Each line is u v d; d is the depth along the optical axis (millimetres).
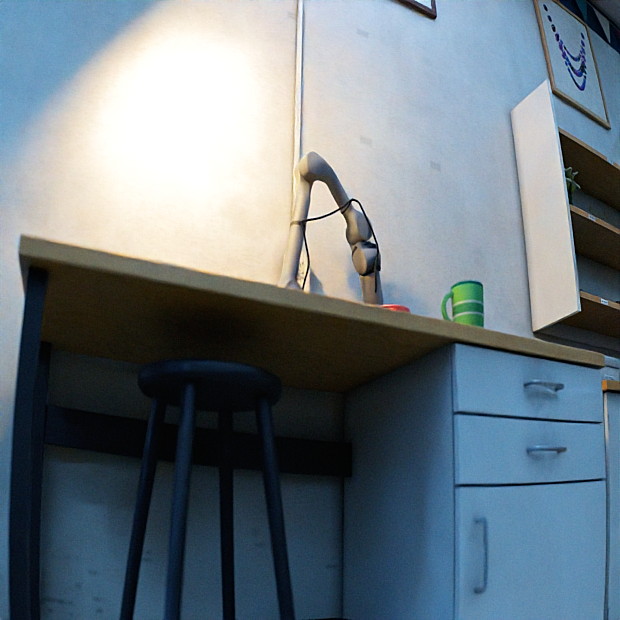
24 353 965
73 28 1713
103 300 1148
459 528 1236
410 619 1351
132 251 1656
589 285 2523
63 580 1370
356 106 2136
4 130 1547
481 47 2564
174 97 1820
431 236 2154
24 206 1536
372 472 1619
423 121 2271
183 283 1077
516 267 2328
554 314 2177
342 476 1729
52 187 1585
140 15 1830
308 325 1259
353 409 1769
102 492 1474
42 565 1354
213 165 1829
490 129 2448
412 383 1484
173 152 1779
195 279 1089
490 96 2504
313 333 1307
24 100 1593
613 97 3108
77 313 1222
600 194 2670
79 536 1419
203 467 1612
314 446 1699
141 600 1451
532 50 2769
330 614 1671
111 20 1779
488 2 2690
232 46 1959
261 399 1220
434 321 1310
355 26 2231
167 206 1733
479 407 1330
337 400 1839
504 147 2464
